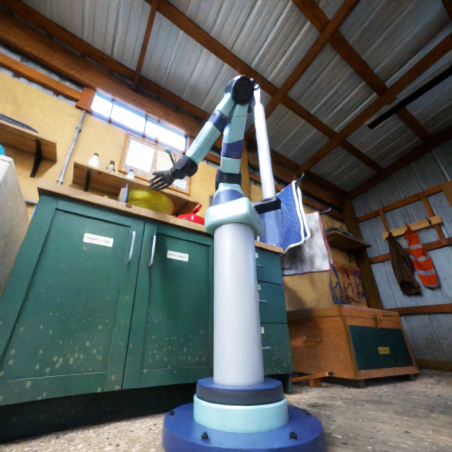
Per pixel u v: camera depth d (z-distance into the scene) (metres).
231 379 0.693
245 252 0.866
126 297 0.934
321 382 1.487
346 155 3.234
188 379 0.952
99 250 0.946
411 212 3.081
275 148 3.038
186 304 1.071
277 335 1.296
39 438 0.719
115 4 1.798
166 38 1.979
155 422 0.819
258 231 0.985
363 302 3.080
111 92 1.999
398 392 1.366
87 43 1.962
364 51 2.187
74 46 1.957
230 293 0.799
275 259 1.512
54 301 0.806
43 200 0.893
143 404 0.910
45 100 1.672
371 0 1.910
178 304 1.050
